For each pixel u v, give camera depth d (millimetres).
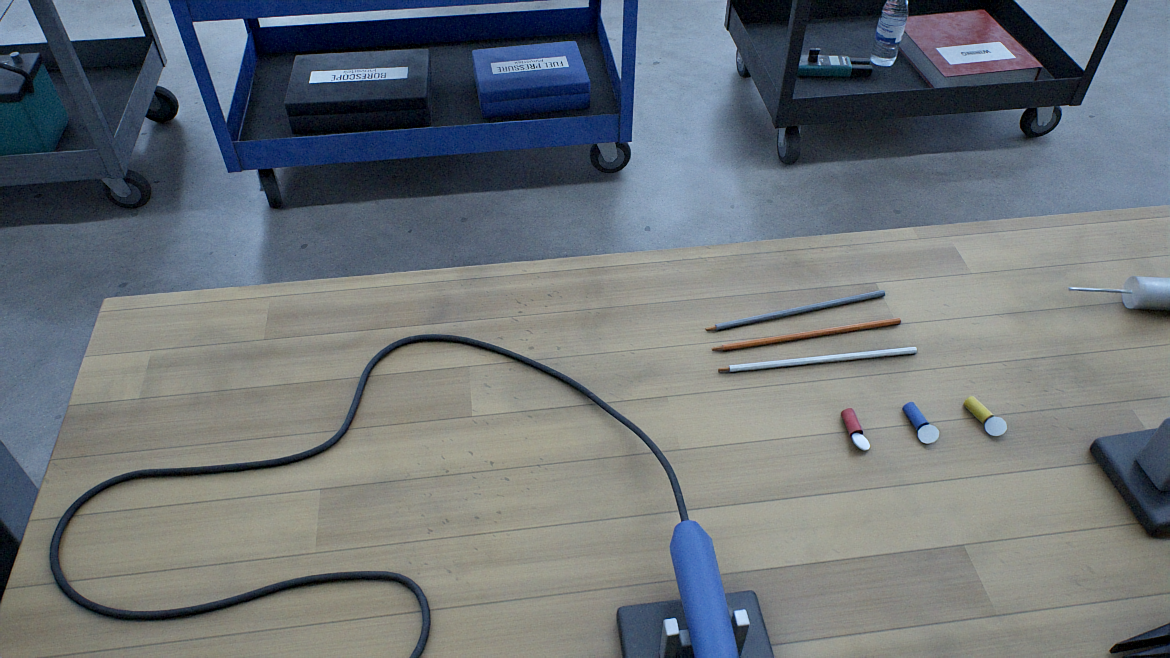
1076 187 2164
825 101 2077
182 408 538
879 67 2292
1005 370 560
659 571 464
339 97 2042
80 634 440
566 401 543
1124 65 2557
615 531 481
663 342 576
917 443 521
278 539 477
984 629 443
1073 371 560
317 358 566
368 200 2125
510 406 540
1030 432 527
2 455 638
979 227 656
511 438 523
